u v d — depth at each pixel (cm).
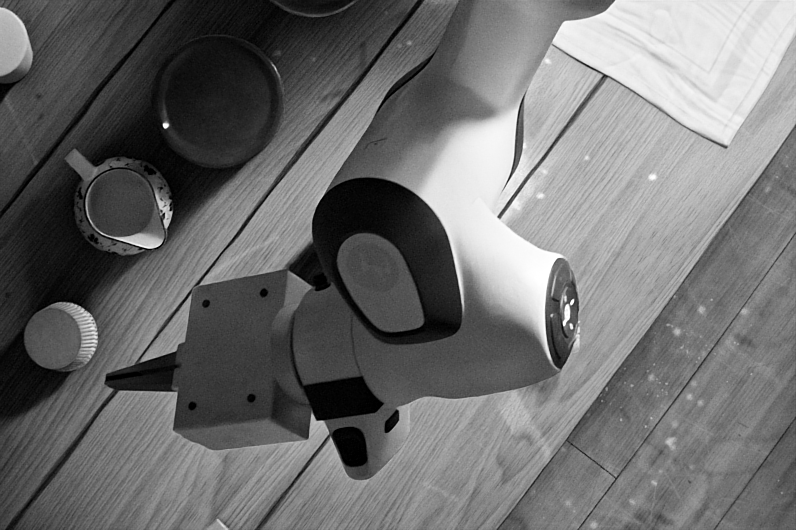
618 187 129.8
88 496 123.8
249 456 125.5
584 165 129.4
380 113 88.1
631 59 130.0
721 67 131.0
